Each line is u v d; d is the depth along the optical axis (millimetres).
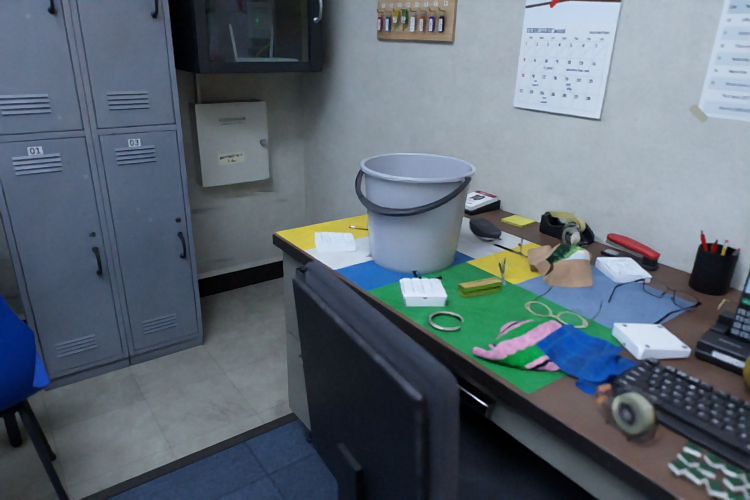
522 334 989
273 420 1907
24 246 1819
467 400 982
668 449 768
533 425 897
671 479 715
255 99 2595
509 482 1075
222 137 2469
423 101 2030
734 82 1201
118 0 1749
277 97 2671
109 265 2004
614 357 959
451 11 1807
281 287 2908
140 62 1846
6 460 1700
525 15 1586
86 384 2072
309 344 958
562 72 1526
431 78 1971
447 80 1908
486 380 935
